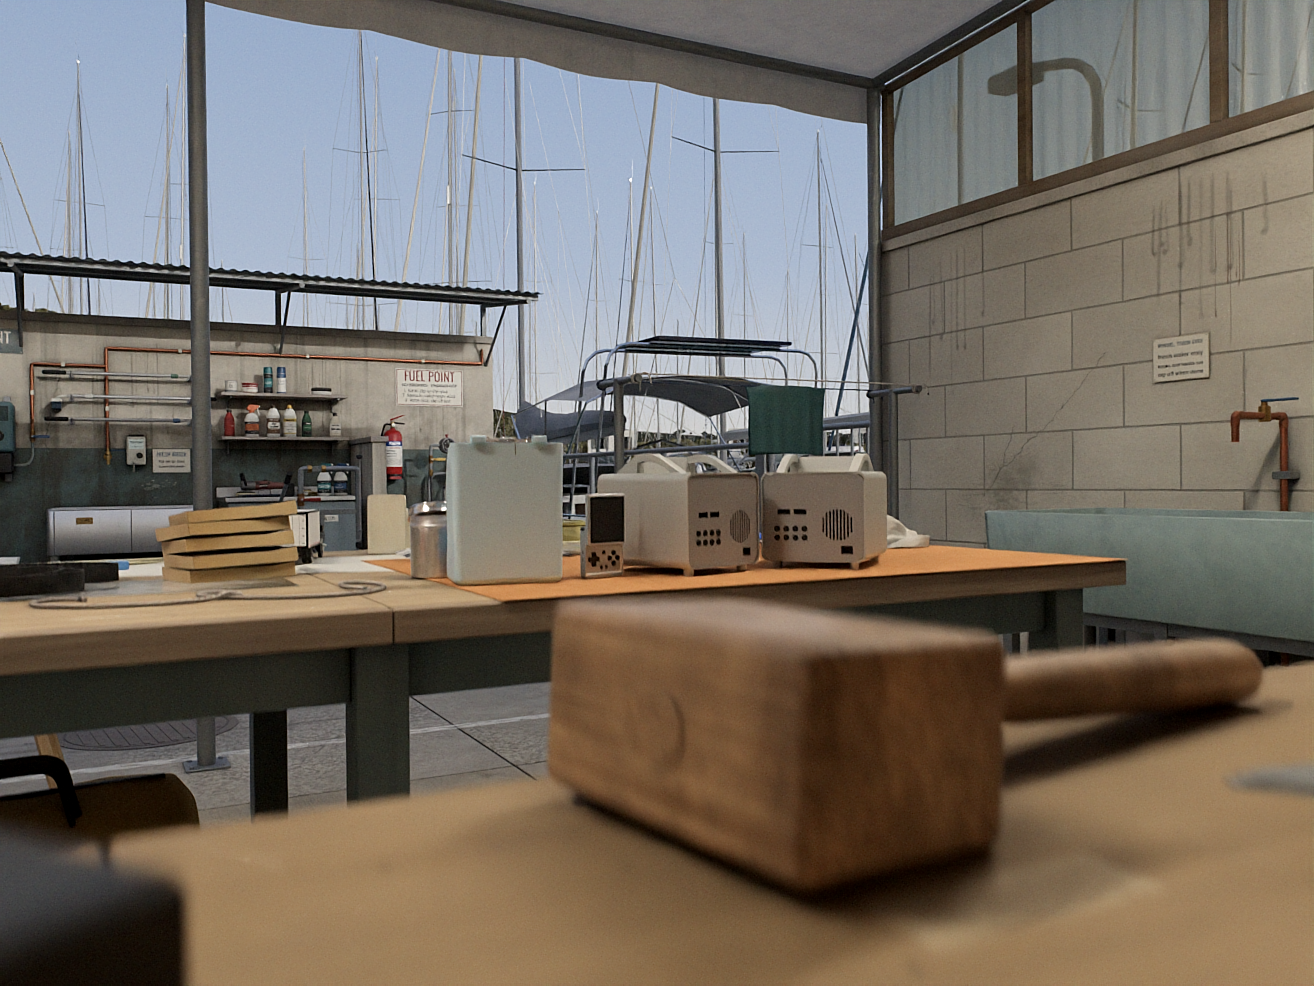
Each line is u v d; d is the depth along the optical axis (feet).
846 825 0.801
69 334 24.514
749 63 15.133
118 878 0.375
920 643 0.860
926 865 0.882
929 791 0.856
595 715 1.005
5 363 23.933
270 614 4.227
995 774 0.905
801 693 0.786
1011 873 0.862
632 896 0.823
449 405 28.655
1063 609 6.441
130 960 0.358
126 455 25.067
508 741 12.853
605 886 0.844
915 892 0.825
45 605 4.489
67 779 6.084
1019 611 6.385
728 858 0.850
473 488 5.179
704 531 5.589
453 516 5.176
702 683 0.877
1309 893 0.815
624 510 5.644
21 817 5.909
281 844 0.950
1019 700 1.161
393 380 27.969
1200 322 11.652
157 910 0.368
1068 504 13.262
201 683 4.290
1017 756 1.221
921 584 5.672
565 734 1.046
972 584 5.840
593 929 0.764
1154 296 12.151
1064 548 10.708
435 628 4.452
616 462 13.268
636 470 5.830
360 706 4.502
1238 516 11.005
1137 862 0.884
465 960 0.716
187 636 4.012
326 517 25.265
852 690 0.805
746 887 0.839
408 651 4.606
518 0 13.451
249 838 0.967
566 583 5.278
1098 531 10.332
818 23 14.236
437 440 28.519
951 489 15.064
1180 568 9.574
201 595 4.841
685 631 0.905
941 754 0.864
